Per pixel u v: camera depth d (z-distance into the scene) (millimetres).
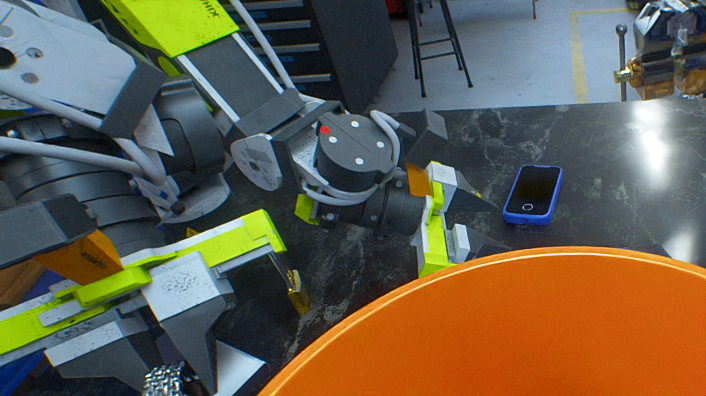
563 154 823
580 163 800
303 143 444
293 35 2204
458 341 256
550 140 860
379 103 2863
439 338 249
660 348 260
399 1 3911
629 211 701
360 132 433
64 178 293
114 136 293
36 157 287
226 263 338
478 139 878
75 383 537
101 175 305
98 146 311
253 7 2101
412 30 2867
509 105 2735
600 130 874
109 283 292
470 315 251
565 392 301
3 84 252
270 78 465
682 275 227
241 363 525
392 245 678
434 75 3113
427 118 459
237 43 449
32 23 256
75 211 252
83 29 318
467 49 3412
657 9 2198
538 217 679
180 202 601
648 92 2344
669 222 677
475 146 860
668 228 668
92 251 276
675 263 229
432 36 3657
